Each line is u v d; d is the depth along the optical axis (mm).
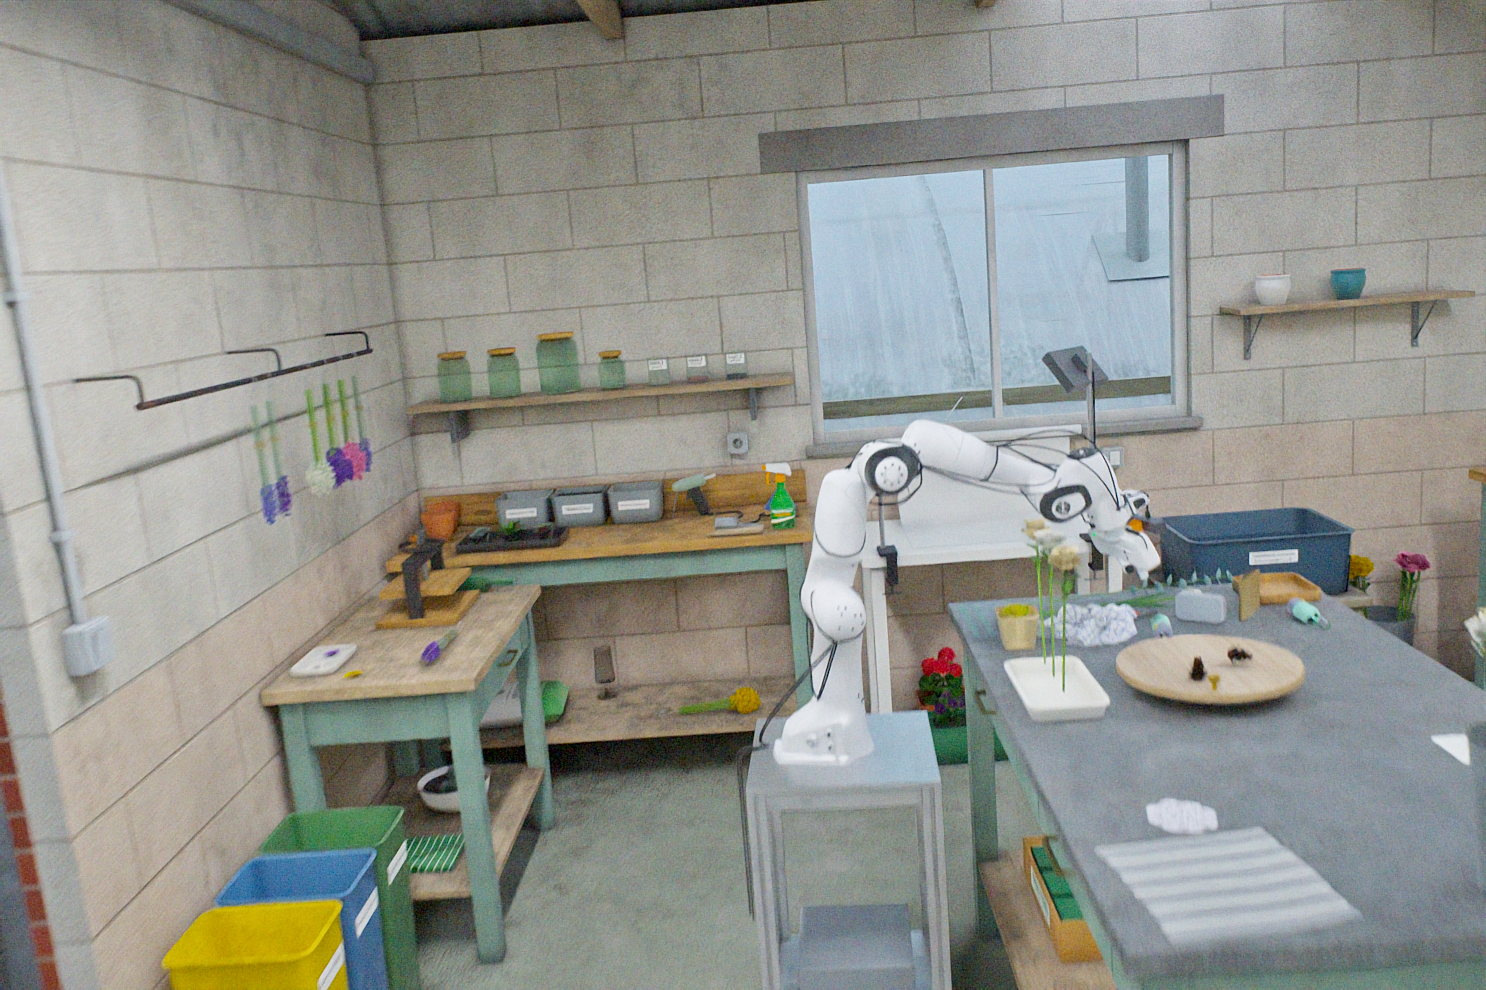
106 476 2494
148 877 2540
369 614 3771
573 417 4536
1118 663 2454
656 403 4519
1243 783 2005
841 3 4236
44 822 2281
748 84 4295
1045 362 3966
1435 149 4285
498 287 4450
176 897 2645
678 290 4438
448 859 3396
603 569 4129
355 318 4044
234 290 3150
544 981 3180
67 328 2395
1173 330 4488
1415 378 4440
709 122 4322
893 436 4569
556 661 4722
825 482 2614
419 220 4411
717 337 4468
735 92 4301
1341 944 1553
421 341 4495
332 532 3702
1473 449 4485
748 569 4118
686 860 3760
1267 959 1559
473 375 4515
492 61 4299
